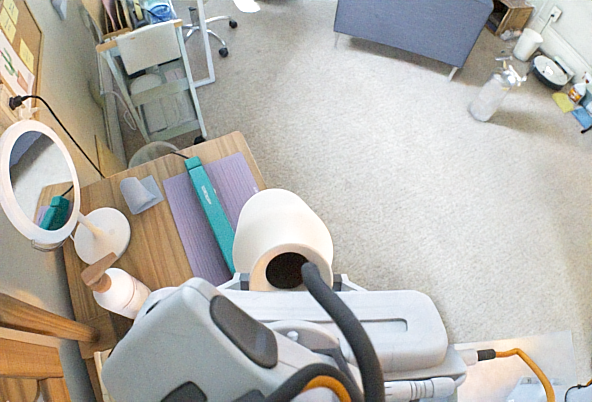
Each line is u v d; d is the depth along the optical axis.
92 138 1.252
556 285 1.503
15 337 0.411
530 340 0.748
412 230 1.612
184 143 1.772
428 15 1.741
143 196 0.693
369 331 0.198
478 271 1.528
